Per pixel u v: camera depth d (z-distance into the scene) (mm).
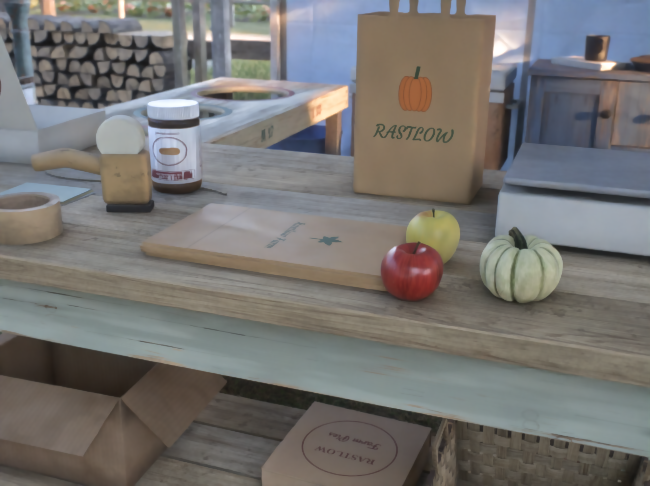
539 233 1076
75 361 1721
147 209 1230
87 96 5616
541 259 888
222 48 5224
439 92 1258
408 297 902
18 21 4058
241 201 1299
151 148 1322
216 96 3013
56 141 1552
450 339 857
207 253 1015
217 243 1042
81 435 1320
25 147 1508
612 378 809
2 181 1397
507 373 914
